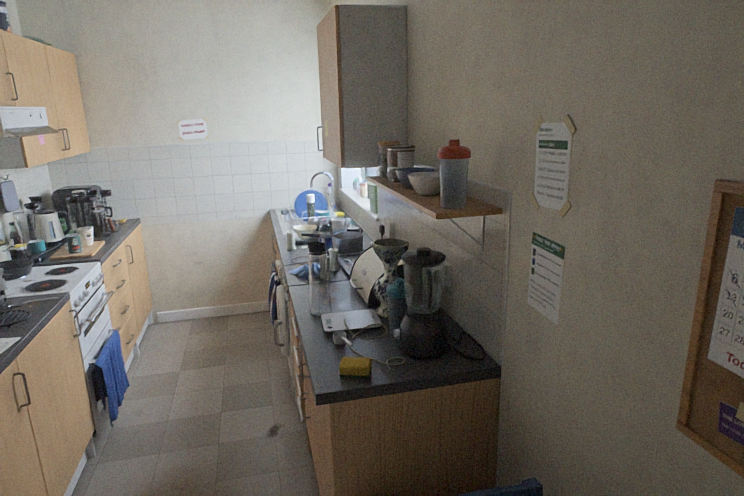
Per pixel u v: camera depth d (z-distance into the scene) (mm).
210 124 4039
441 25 1876
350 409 1542
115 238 3440
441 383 1595
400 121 2356
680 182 892
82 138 3703
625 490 1103
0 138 2691
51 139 3115
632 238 1018
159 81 3877
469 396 1632
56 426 2160
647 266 985
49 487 2043
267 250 4404
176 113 3961
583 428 1232
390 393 1560
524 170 1396
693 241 876
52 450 2101
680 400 913
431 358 1697
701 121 841
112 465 2586
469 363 1658
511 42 1405
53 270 2775
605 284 1109
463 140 1772
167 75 3879
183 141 4021
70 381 2356
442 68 1902
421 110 2167
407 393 1575
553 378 1343
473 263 1779
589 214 1141
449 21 1802
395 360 1689
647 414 1019
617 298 1075
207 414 3001
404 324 1715
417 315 1685
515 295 1505
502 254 1563
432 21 1959
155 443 2750
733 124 786
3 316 2146
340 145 2323
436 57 1950
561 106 1208
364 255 2402
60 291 2469
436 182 1739
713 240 820
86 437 2496
